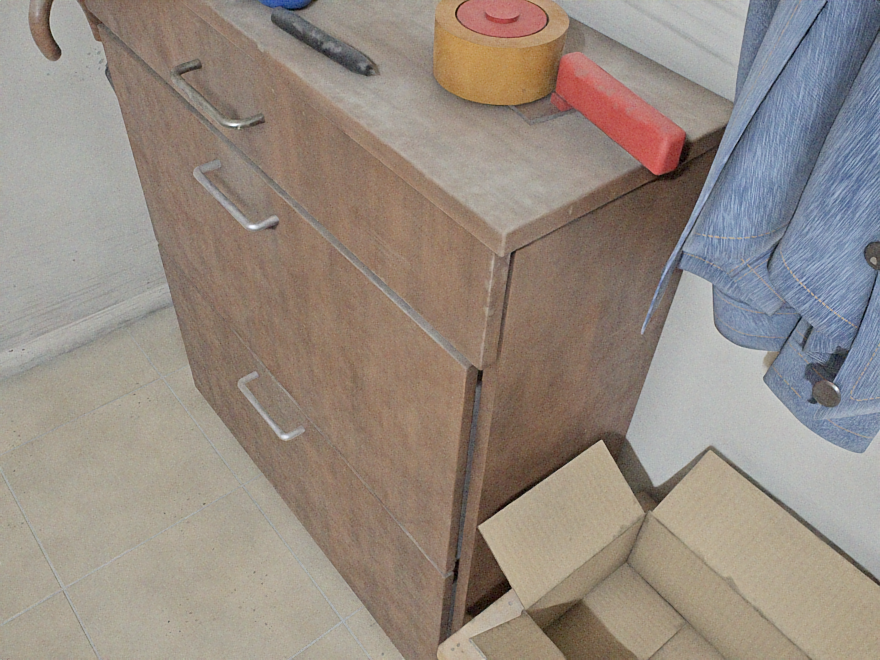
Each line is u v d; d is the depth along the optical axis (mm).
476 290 621
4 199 1452
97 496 1496
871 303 470
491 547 792
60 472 1528
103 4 1022
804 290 491
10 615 1339
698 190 726
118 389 1671
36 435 1584
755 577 807
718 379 845
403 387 812
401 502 964
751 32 515
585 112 628
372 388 879
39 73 1363
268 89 756
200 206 1077
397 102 662
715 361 837
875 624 757
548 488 832
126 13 970
